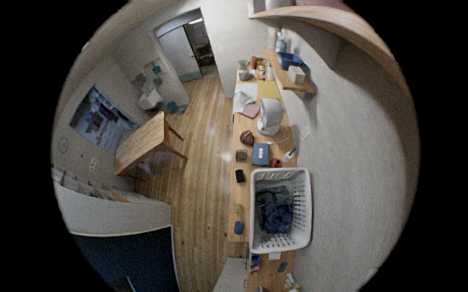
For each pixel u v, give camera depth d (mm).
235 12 640
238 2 467
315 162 514
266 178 717
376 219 80
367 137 167
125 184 1578
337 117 311
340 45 132
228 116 2107
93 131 1509
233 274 749
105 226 355
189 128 2131
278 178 719
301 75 396
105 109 1501
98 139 1752
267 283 414
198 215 1477
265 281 428
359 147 206
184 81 2959
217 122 2084
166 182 1745
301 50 421
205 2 426
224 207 1490
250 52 1306
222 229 1362
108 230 369
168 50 1795
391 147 72
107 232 344
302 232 451
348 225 191
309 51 350
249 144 879
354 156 232
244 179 743
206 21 759
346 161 274
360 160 201
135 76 1323
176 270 1035
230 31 958
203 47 3590
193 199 1583
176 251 1227
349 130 251
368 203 135
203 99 2434
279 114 665
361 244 89
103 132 1813
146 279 393
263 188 676
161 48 1092
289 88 455
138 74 1364
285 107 989
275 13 102
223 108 2212
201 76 2851
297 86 447
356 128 214
